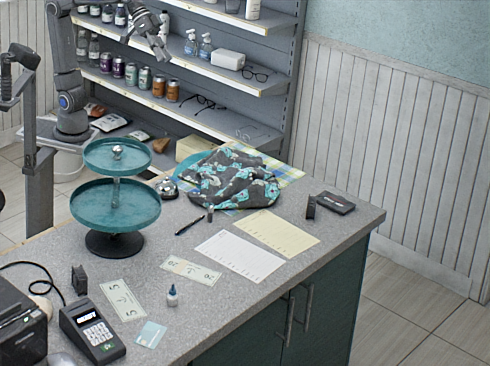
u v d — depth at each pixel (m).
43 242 2.333
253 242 2.362
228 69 4.036
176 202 2.548
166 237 2.372
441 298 3.631
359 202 2.579
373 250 3.938
